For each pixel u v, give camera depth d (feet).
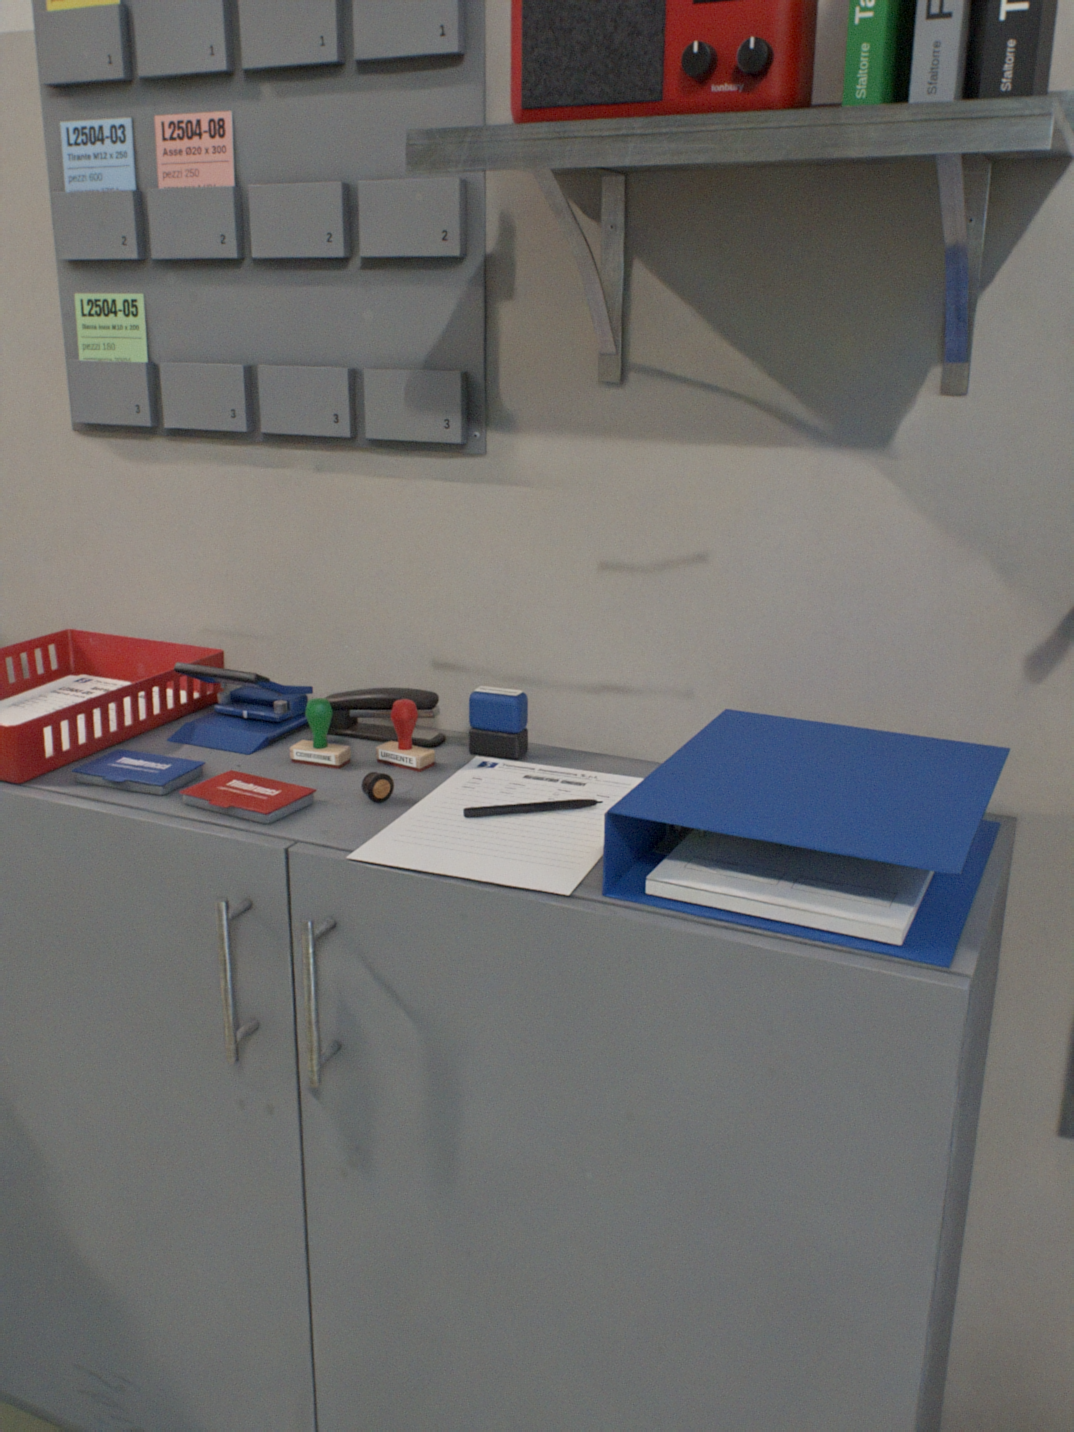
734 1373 3.720
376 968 3.872
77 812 4.221
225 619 5.310
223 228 4.739
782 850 3.749
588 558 4.569
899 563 4.128
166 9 4.599
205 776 4.467
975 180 3.738
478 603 4.800
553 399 4.465
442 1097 3.899
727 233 4.077
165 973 4.250
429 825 4.055
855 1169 3.380
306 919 3.764
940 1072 3.208
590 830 4.030
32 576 5.690
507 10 4.177
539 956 3.615
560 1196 3.812
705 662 4.491
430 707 4.756
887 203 3.862
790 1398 3.662
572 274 4.320
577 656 4.689
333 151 4.534
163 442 5.202
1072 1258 4.514
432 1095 3.913
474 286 4.450
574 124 3.298
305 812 4.156
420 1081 3.918
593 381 4.388
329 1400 4.475
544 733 4.831
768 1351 3.650
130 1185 4.610
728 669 4.462
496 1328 4.059
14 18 4.961
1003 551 3.988
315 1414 4.539
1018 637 4.037
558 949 3.583
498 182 4.341
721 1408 3.773
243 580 5.220
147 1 4.621
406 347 4.619
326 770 4.535
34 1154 4.791
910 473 4.041
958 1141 3.531
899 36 3.256
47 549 5.612
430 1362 4.221
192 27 4.575
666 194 4.123
